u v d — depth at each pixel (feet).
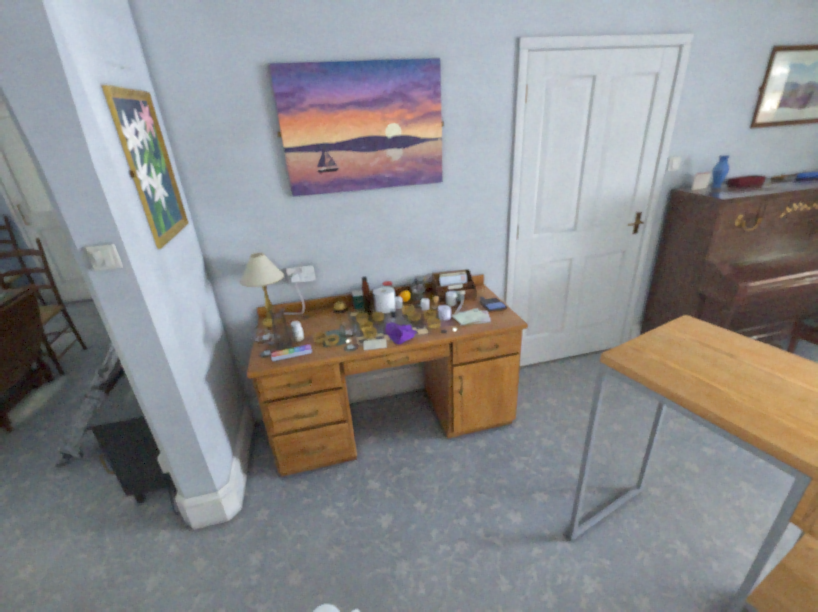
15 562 5.997
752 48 7.830
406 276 8.028
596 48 7.153
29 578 5.770
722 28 7.518
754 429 3.364
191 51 5.747
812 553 4.030
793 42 7.991
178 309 5.442
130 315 4.826
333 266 7.574
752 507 6.167
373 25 6.154
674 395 3.853
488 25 6.539
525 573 5.474
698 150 8.481
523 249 8.439
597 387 4.667
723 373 4.057
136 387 5.240
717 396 3.754
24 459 7.885
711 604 5.025
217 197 6.606
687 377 4.030
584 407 8.378
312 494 6.801
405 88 6.548
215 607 5.295
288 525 6.306
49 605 5.427
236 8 5.673
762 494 6.356
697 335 4.721
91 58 4.150
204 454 5.900
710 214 7.855
